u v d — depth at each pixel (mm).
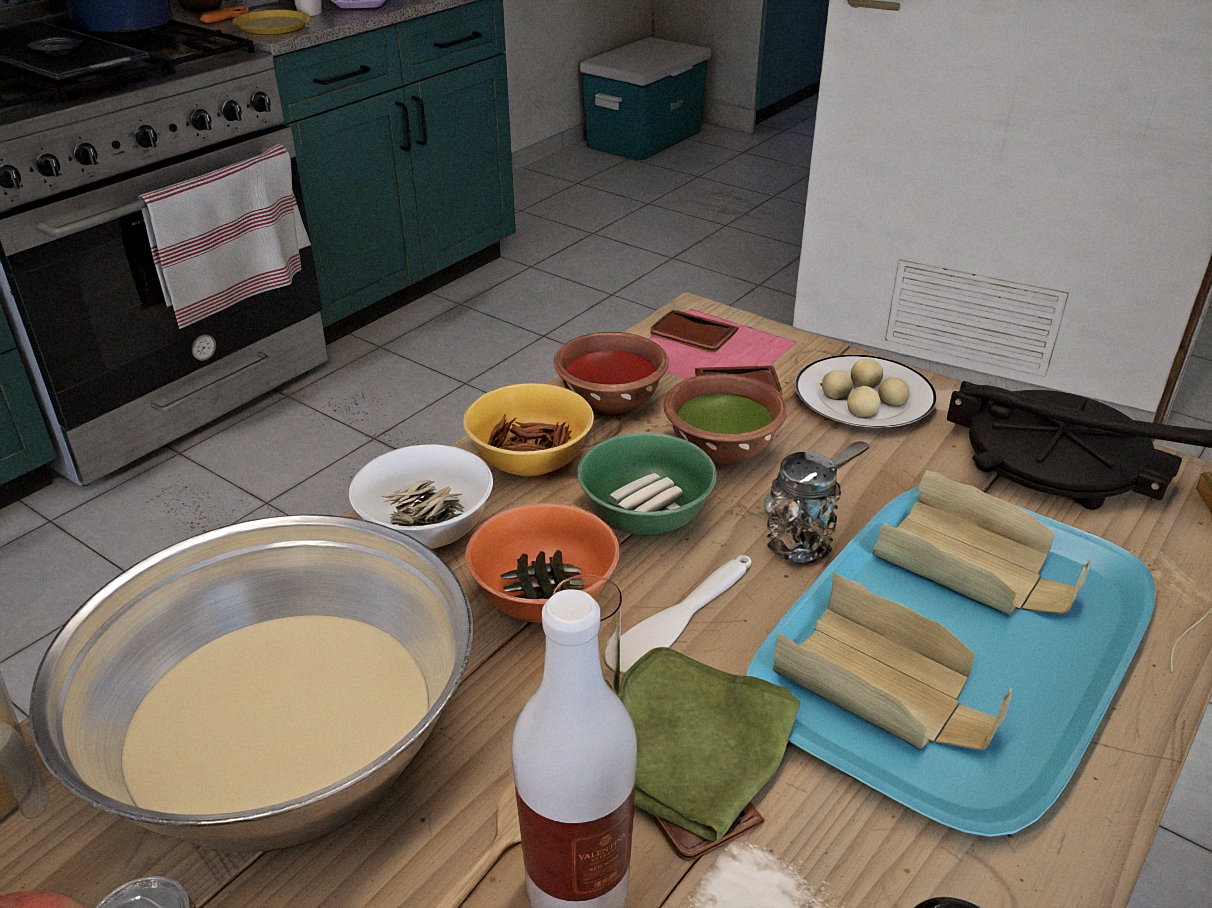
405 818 854
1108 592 1060
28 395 2509
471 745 912
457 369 3178
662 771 865
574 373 1321
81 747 830
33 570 2459
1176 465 1165
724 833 820
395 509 1154
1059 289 2697
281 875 815
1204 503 1181
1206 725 2088
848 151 2771
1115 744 914
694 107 4744
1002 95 2533
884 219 2817
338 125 2944
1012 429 1220
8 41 2579
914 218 2778
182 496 2681
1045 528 1074
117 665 904
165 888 637
